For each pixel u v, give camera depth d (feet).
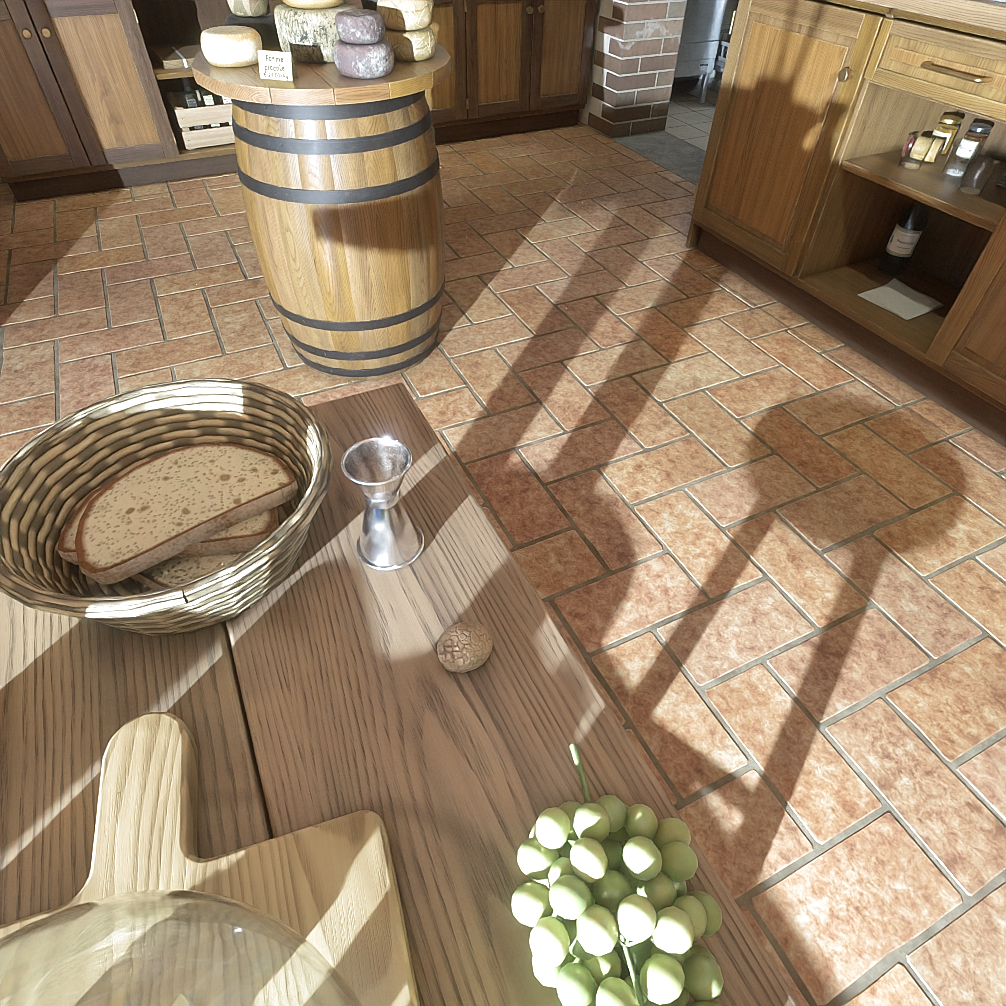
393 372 6.362
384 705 1.303
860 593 4.617
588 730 1.273
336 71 4.692
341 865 1.034
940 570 4.776
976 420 5.914
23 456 1.446
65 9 8.051
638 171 10.491
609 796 1.031
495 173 10.326
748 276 7.848
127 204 9.236
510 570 1.550
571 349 6.773
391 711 1.295
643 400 6.171
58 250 8.189
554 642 1.412
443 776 1.206
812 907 3.238
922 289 6.955
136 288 7.537
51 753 1.225
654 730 3.872
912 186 5.777
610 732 1.271
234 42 4.593
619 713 3.944
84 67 8.491
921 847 3.447
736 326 7.149
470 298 7.494
